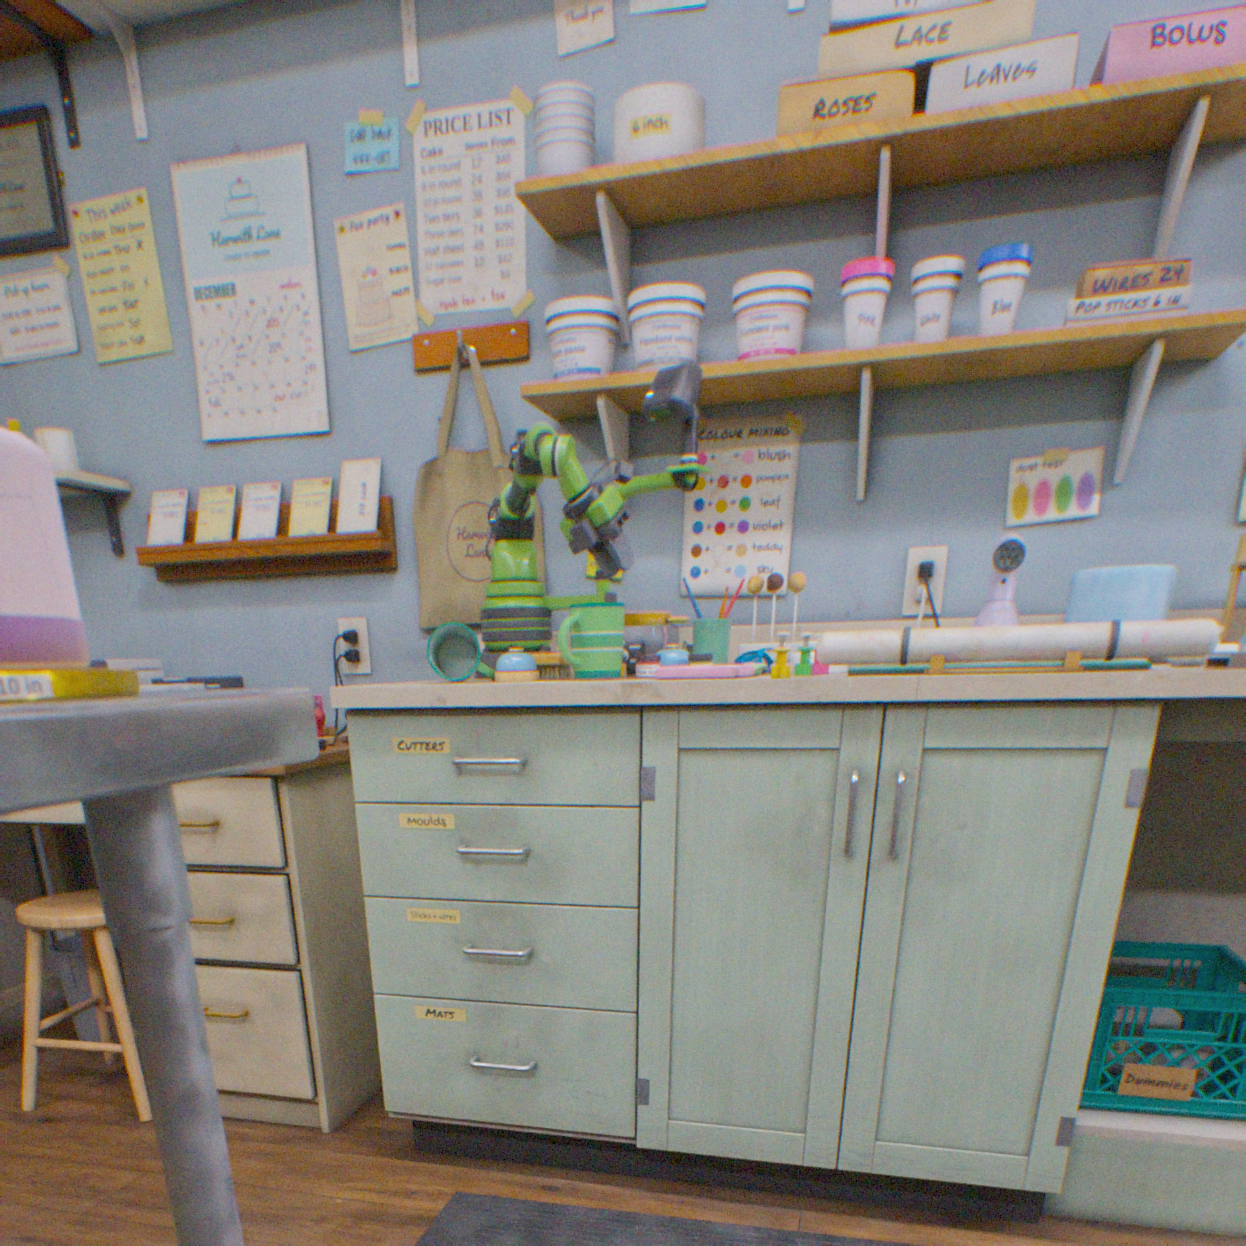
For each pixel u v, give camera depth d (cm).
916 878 153.4
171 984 61.4
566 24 177.0
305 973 204.6
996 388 179.9
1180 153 154.4
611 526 158.5
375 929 183.8
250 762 55.1
